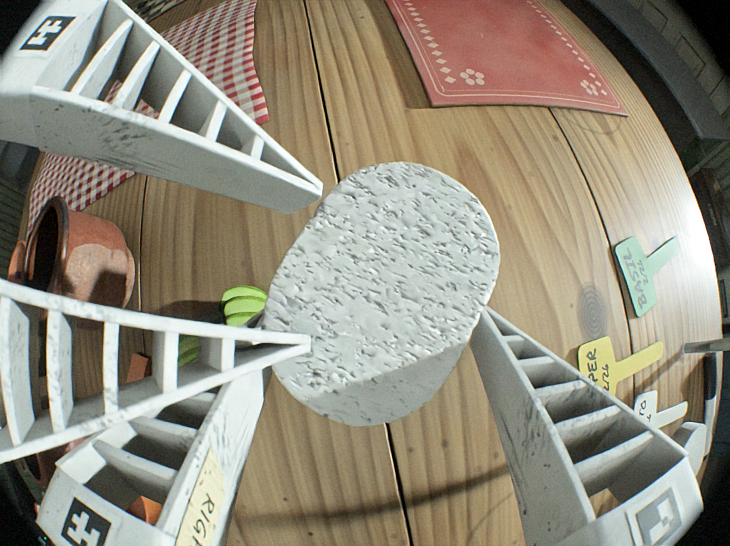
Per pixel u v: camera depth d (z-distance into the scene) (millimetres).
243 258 190
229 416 66
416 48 210
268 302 97
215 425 58
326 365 91
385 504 150
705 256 150
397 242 99
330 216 103
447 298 94
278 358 66
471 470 150
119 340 189
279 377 91
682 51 444
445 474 151
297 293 97
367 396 88
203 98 60
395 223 101
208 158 62
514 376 71
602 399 56
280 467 161
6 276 865
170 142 54
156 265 197
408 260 97
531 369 73
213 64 238
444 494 148
